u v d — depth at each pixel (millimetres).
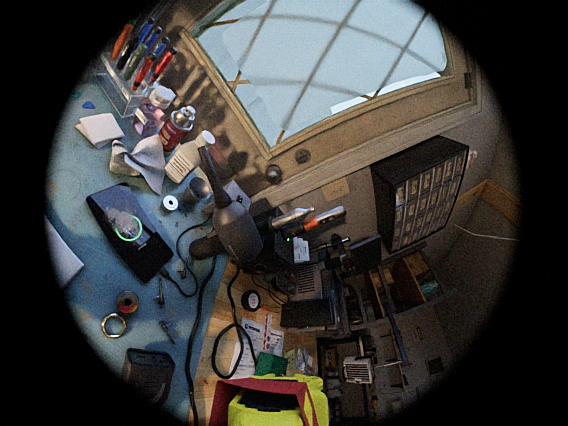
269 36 257
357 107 375
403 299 987
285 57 301
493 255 371
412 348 1076
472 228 615
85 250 70
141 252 142
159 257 167
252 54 293
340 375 1333
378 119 398
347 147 480
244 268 326
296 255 430
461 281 749
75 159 70
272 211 376
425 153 338
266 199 600
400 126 397
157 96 151
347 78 328
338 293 605
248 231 183
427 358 796
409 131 369
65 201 55
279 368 207
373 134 436
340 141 468
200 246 216
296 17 212
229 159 531
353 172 512
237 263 310
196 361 125
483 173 389
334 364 1335
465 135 311
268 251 276
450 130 325
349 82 335
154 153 201
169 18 156
